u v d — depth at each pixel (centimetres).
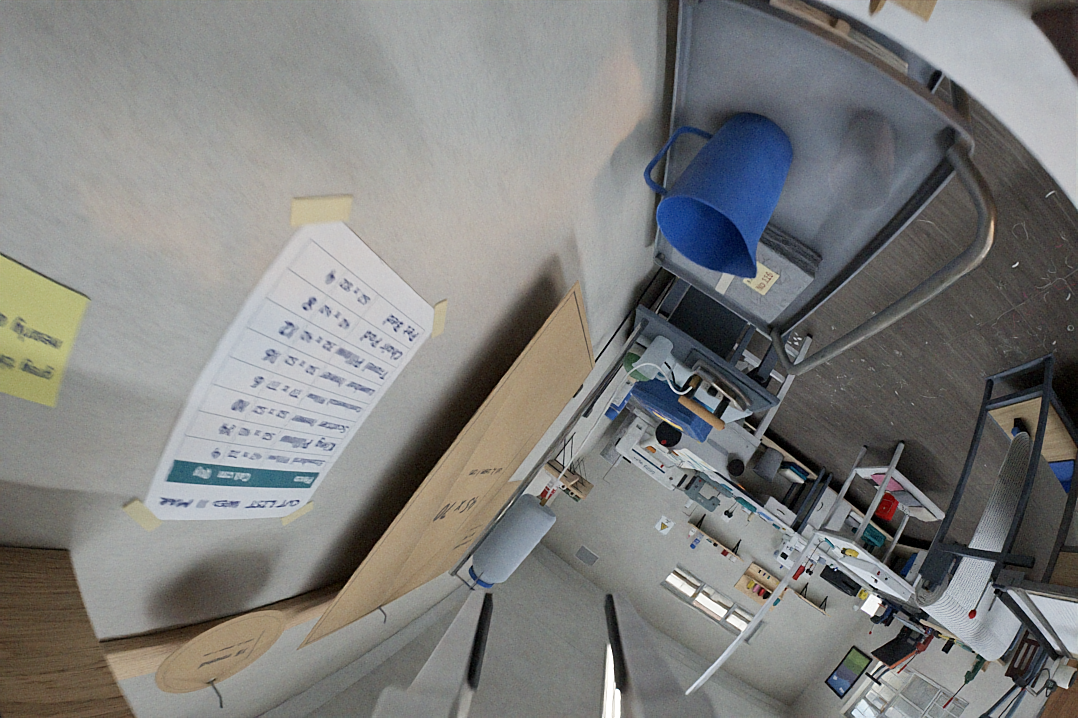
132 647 17.7
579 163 45.1
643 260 102.1
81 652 7.2
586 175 48.4
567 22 27.3
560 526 417.0
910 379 138.1
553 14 25.5
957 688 95.9
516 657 192.6
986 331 79.6
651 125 54.9
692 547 367.7
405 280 33.2
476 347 52.3
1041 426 49.1
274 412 27.7
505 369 65.7
